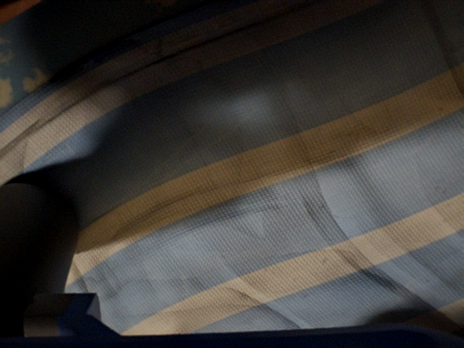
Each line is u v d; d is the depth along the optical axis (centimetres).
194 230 23.2
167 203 22.7
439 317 25.1
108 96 20.9
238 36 20.1
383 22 19.9
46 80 20.8
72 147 21.7
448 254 23.8
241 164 22.1
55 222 21.0
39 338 12.6
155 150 21.8
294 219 23.1
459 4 19.7
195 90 20.9
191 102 21.0
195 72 20.6
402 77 20.7
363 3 19.7
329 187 22.5
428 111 21.3
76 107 21.0
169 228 23.2
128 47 20.2
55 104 21.0
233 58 20.4
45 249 19.8
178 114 21.2
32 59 20.5
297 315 24.9
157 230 23.2
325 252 23.7
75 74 20.6
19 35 20.1
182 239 23.4
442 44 20.3
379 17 19.9
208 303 24.6
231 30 20.0
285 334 12.5
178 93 20.9
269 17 19.8
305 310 24.8
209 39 20.1
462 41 20.2
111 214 22.9
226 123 21.4
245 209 22.9
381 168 22.2
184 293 24.4
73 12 19.8
